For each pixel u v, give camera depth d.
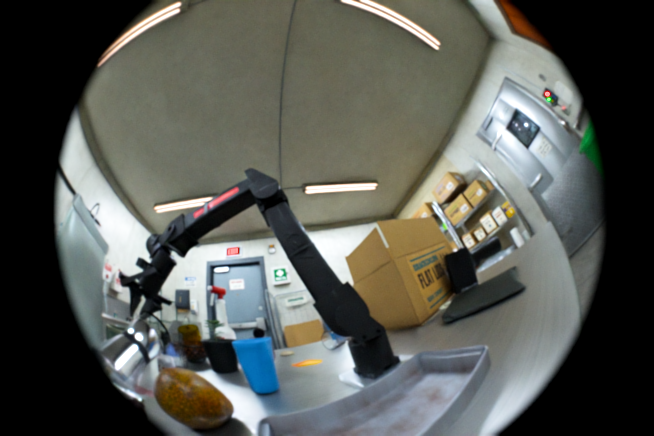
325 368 0.218
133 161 0.755
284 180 1.941
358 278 0.534
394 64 1.019
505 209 1.010
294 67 0.924
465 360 0.065
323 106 1.310
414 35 0.697
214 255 2.213
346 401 0.075
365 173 2.261
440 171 2.214
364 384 0.112
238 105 1.033
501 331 0.071
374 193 2.741
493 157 1.256
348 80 1.131
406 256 0.403
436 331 0.203
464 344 0.106
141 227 1.279
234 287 2.081
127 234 0.925
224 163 1.443
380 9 0.487
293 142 1.552
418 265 0.395
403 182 2.716
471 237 1.467
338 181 2.246
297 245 0.239
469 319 0.162
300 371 0.217
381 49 0.879
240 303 1.953
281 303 2.013
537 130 0.470
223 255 2.265
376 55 0.934
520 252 0.218
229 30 0.445
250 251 2.444
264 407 0.079
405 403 0.058
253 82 0.919
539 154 0.545
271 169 1.742
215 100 0.897
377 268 0.442
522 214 0.918
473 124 1.406
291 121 1.351
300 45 0.766
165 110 0.680
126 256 0.830
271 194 0.277
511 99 0.647
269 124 1.301
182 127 0.912
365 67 1.036
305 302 2.087
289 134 1.461
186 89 0.669
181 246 0.240
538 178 0.624
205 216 0.259
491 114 1.027
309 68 0.964
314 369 0.221
